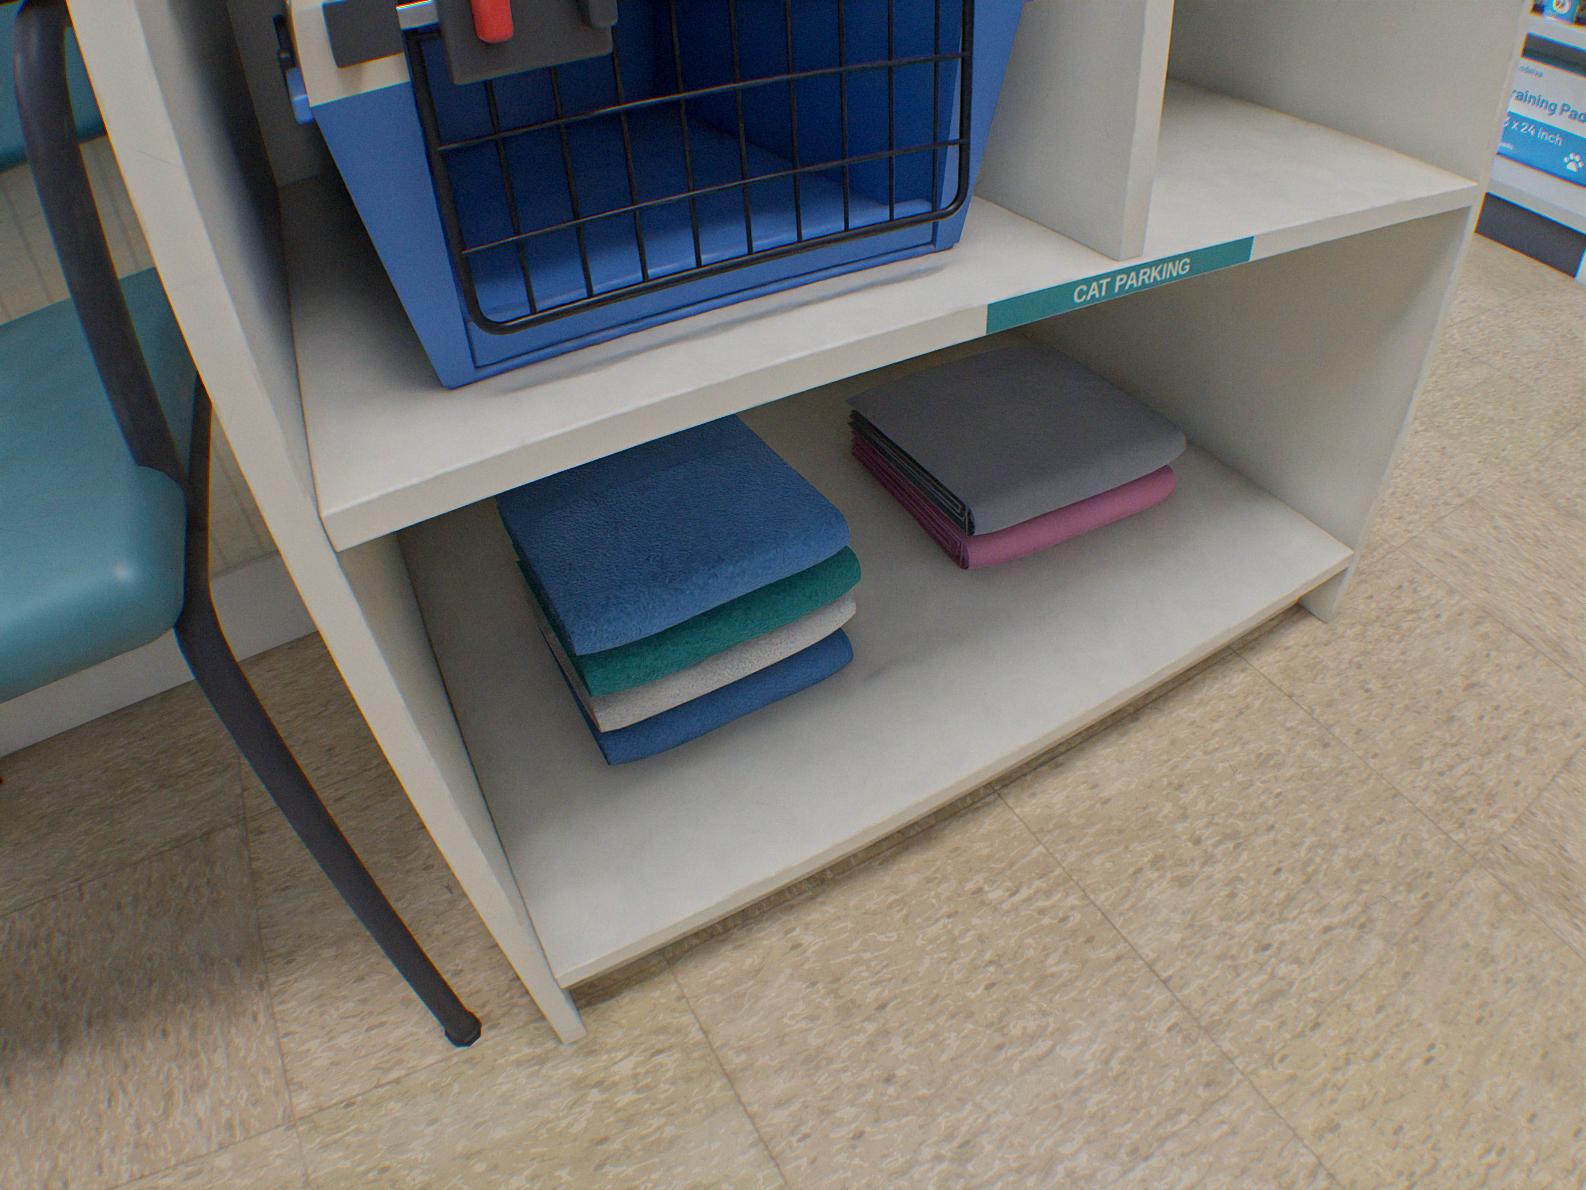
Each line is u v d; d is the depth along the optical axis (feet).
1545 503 3.419
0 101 1.607
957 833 2.452
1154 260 1.518
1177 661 2.460
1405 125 2.072
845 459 3.231
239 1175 1.743
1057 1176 1.755
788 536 2.119
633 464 2.374
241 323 0.887
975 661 2.486
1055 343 3.740
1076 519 2.768
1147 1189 1.712
